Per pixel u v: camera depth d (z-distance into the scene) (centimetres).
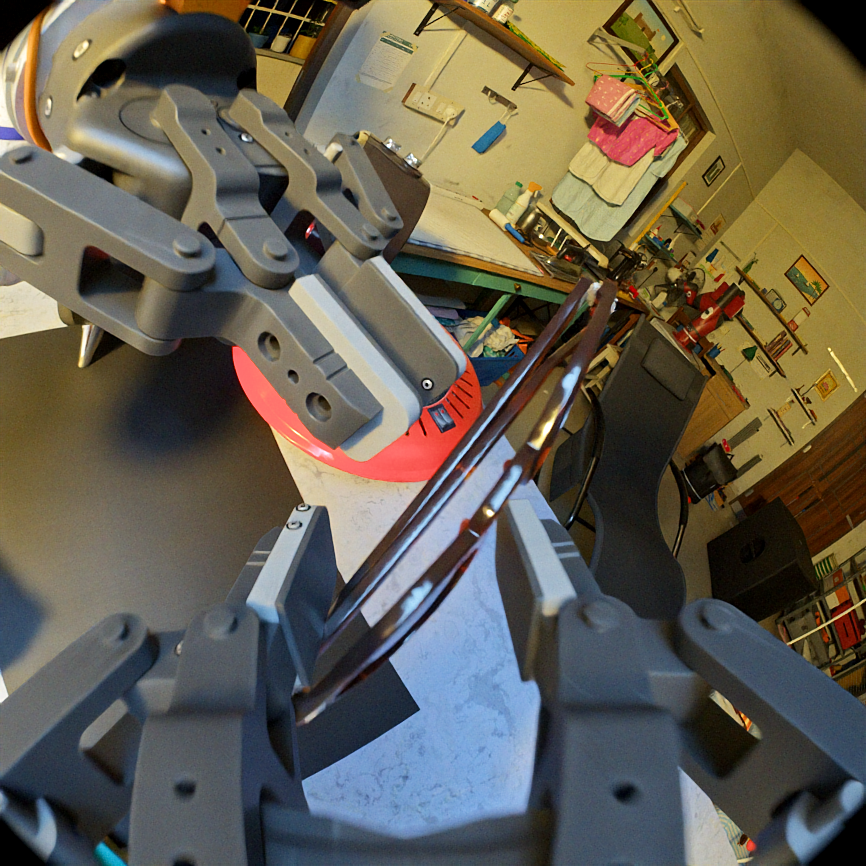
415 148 136.4
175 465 37.4
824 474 258.6
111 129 5.7
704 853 31.1
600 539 129.6
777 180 242.3
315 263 11.3
